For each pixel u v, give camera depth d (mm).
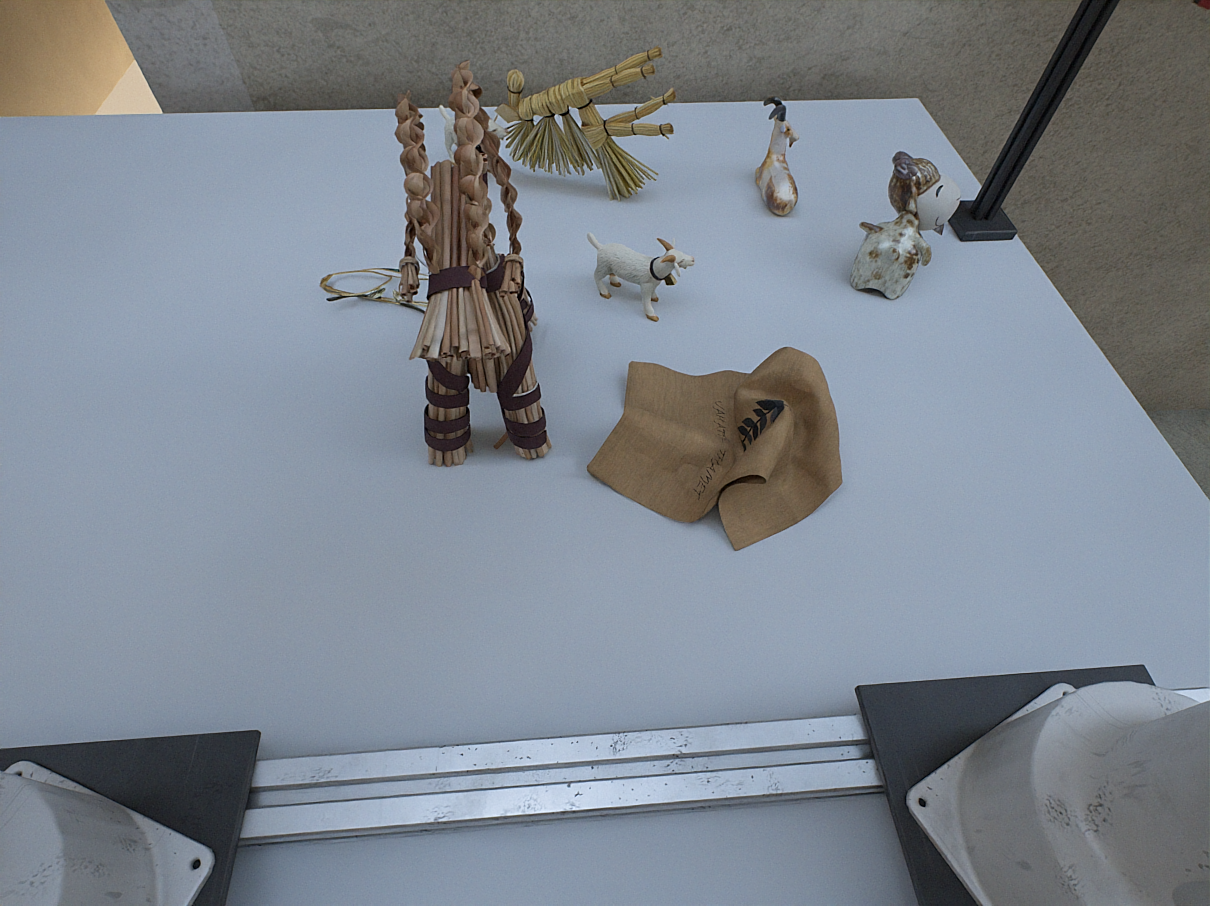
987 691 379
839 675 430
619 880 362
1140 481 524
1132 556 485
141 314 615
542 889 359
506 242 687
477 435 539
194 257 664
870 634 446
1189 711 251
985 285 661
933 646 442
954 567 477
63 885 256
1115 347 1384
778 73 880
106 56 2373
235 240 681
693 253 682
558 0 792
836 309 636
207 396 558
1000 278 668
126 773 346
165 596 453
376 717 410
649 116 843
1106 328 1334
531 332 610
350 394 563
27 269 649
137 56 808
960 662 436
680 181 759
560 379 577
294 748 398
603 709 415
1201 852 227
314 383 569
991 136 975
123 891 289
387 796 349
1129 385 1494
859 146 810
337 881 359
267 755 396
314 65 830
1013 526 498
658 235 699
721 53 854
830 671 431
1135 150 1012
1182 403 1567
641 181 712
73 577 460
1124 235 1144
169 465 517
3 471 511
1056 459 535
